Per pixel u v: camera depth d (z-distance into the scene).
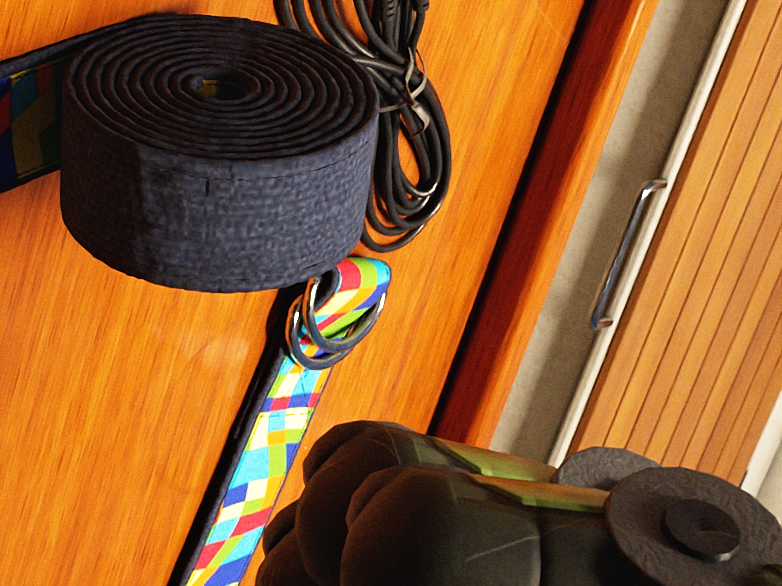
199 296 0.558
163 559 0.612
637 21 0.656
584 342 1.671
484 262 0.695
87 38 0.463
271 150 0.427
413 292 0.663
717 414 1.933
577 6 0.660
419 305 0.671
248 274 0.437
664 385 1.769
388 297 0.650
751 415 2.025
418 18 0.565
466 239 0.676
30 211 0.480
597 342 1.646
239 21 0.482
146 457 0.576
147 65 0.454
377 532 0.111
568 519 0.112
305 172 0.427
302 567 0.141
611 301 1.634
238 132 0.430
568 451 1.682
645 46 1.604
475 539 0.110
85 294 0.514
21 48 0.450
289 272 0.442
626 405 1.714
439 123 0.611
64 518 0.556
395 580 0.109
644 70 1.606
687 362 1.789
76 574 0.576
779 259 1.861
